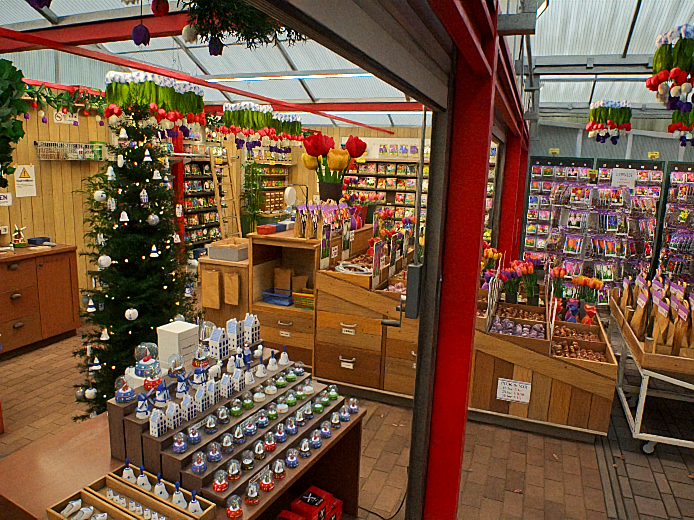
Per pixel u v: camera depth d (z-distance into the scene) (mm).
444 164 1902
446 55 1790
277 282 4414
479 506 2551
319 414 2027
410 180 8548
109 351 2466
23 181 4620
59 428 3124
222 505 1498
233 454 1659
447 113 1867
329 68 5004
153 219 2418
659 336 2953
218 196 6765
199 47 5063
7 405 3374
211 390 1847
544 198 7674
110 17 2426
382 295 3509
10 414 3257
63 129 4967
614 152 7752
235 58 5142
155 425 1607
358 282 3548
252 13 1389
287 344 4054
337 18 847
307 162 4550
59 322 4552
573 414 3148
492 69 1837
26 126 4595
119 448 1701
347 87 5266
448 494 2174
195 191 6835
